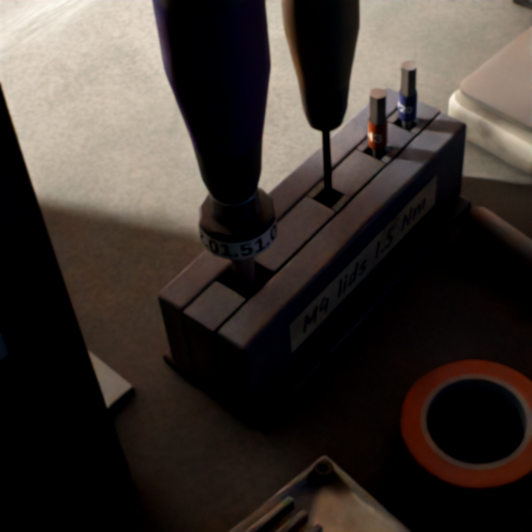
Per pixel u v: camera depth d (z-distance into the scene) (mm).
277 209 418
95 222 490
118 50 578
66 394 337
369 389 418
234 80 305
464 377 396
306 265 398
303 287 391
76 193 504
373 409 412
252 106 319
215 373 403
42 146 529
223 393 411
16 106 552
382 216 416
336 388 419
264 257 402
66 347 325
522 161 481
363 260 420
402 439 383
